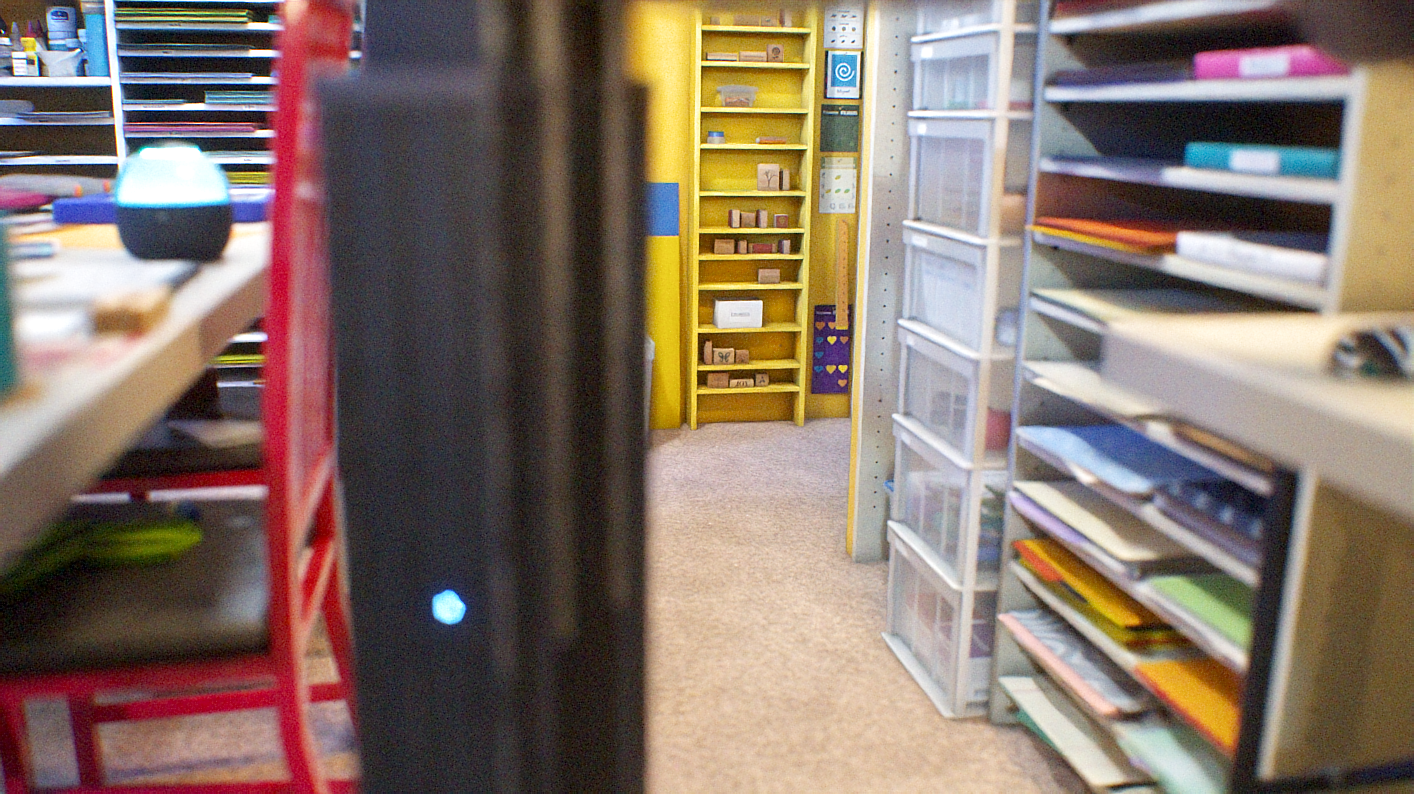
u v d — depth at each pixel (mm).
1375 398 712
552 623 651
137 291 929
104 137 3130
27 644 966
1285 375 774
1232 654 1208
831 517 2774
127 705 1584
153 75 2837
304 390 1092
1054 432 1673
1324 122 1578
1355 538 1121
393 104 576
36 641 968
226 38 3129
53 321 909
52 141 3109
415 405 612
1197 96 1264
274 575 1005
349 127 587
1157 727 1467
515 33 567
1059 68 1604
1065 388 1533
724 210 3473
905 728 1816
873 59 2284
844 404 3691
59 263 1260
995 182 1651
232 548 1173
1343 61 734
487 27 557
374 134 581
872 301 2365
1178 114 1650
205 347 984
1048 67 1601
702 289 3430
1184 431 1286
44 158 2853
